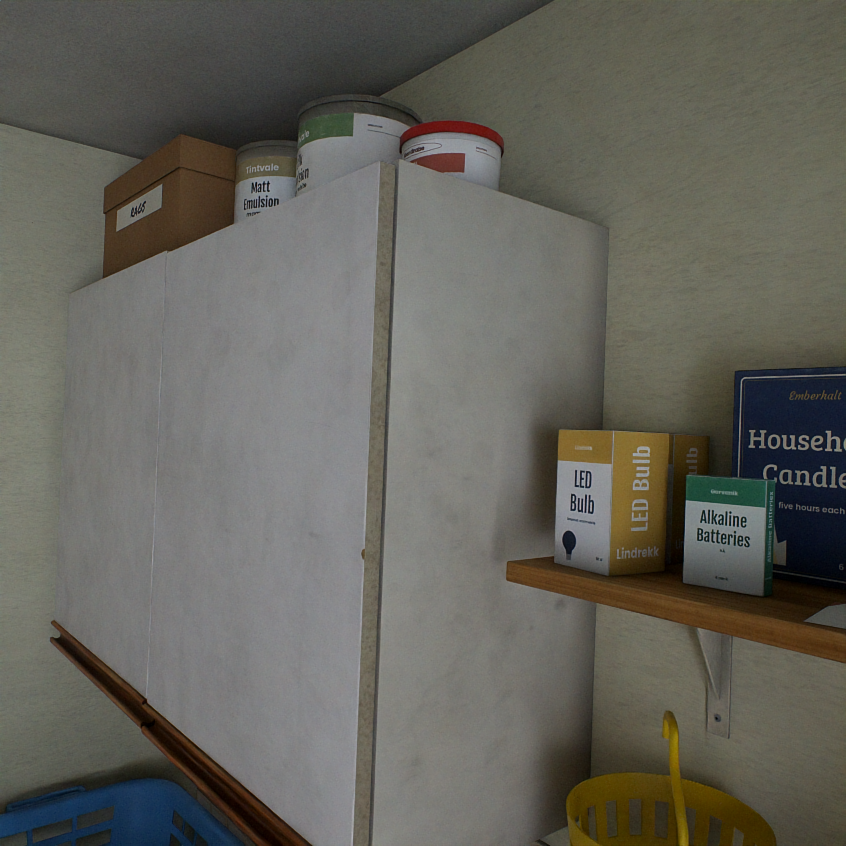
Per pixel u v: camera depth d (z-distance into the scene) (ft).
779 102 2.308
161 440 3.344
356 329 2.181
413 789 2.226
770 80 2.333
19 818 4.305
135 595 3.524
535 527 2.549
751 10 2.390
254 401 2.662
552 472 2.600
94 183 4.873
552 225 2.584
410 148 2.637
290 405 2.462
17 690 4.625
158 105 4.190
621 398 2.713
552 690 2.614
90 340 4.258
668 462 2.237
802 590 1.899
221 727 2.763
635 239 2.694
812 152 2.225
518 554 2.498
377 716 2.140
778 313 2.284
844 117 2.159
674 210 2.576
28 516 4.652
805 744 2.174
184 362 3.174
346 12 3.186
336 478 2.232
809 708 2.169
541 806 2.586
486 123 3.323
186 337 3.168
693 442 2.302
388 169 2.148
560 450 2.170
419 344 2.219
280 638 2.452
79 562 4.252
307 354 2.391
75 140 4.761
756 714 2.288
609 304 2.771
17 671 4.624
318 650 2.271
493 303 2.410
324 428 2.294
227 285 2.874
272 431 2.550
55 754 4.767
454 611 2.320
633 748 2.617
